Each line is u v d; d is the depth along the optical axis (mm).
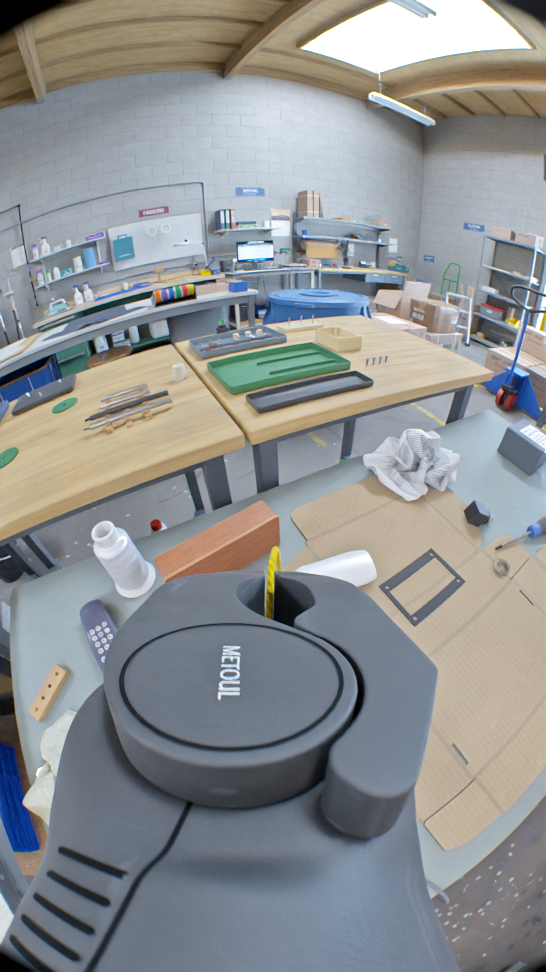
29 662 319
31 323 2759
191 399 598
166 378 691
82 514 1589
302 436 2072
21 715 257
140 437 505
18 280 2301
